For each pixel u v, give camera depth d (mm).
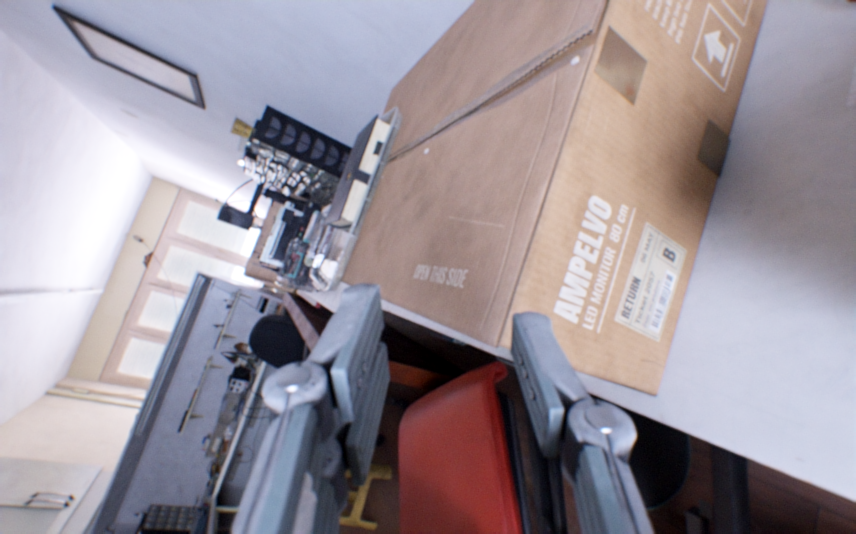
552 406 97
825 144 356
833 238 328
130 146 4133
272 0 1069
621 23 348
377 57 1166
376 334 130
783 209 367
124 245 5322
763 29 445
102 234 4451
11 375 3599
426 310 435
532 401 112
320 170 1973
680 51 387
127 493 3053
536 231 322
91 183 3678
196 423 3246
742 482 606
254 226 2943
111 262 5148
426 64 829
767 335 345
